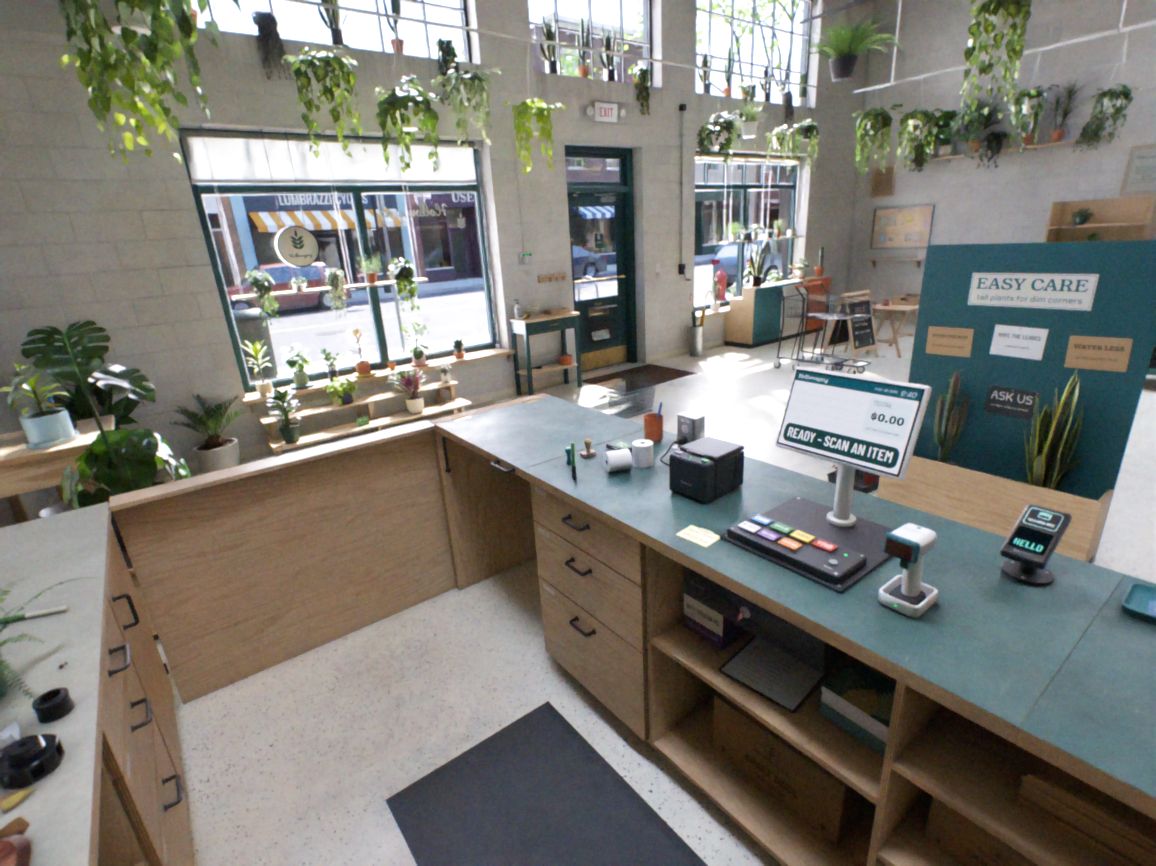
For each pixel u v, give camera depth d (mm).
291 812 1830
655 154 6934
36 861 803
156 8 2176
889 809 1228
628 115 6567
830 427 1462
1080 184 7461
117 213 4118
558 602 2122
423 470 2693
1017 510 2873
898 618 1182
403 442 2600
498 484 2927
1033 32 7459
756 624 1349
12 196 3785
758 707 1466
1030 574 1284
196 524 2174
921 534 1146
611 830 1710
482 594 2895
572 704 2184
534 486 2048
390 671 2410
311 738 2103
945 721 1250
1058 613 1168
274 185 4823
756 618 1345
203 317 4573
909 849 1252
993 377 2988
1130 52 6828
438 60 5175
